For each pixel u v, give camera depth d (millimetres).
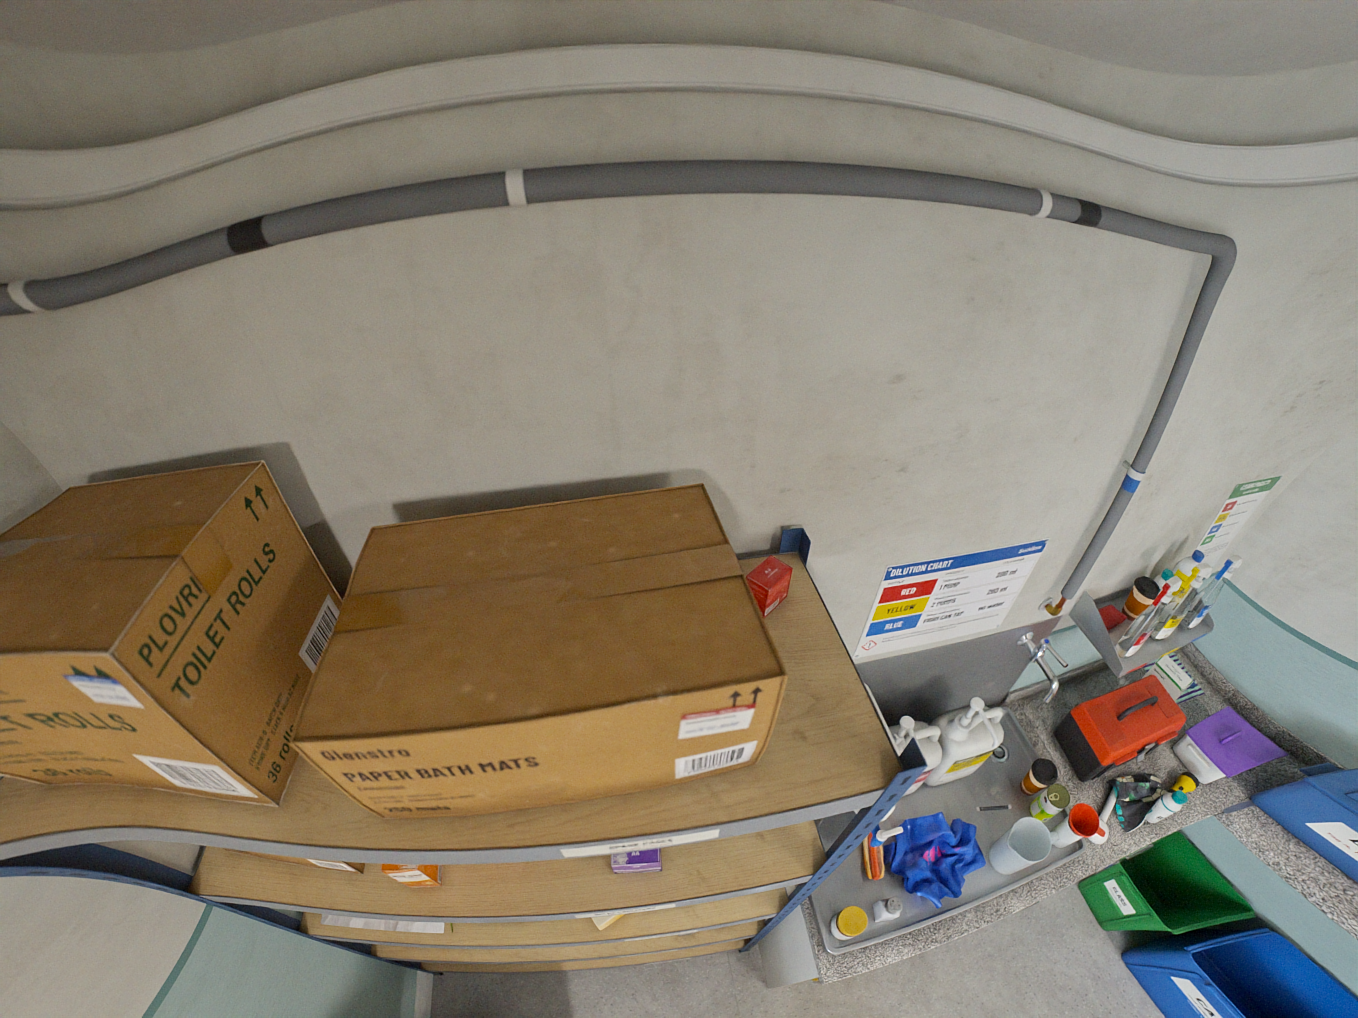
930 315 606
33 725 345
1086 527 930
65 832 396
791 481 740
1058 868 939
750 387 638
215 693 403
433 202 421
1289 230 562
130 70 323
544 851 457
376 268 491
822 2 384
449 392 588
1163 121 454
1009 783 1164
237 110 363
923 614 1003
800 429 687
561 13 375
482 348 562
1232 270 594
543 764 426
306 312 503
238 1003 675
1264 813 941
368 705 388
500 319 546
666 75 391
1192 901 1260
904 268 565
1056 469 809
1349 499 931
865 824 551
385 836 449
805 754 525
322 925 877
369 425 597
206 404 540
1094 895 1360
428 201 420
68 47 308
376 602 485
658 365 605
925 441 729
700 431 668
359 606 480
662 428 658
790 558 790
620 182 435
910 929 887
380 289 504
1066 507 877
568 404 620
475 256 501
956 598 989
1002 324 624
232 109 361
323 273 482
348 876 699
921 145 479
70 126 338
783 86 406
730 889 708
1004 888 916
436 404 594
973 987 1254
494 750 399
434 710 386
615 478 695
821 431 693
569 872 737
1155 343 669
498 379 587
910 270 567
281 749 488
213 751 382
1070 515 895
